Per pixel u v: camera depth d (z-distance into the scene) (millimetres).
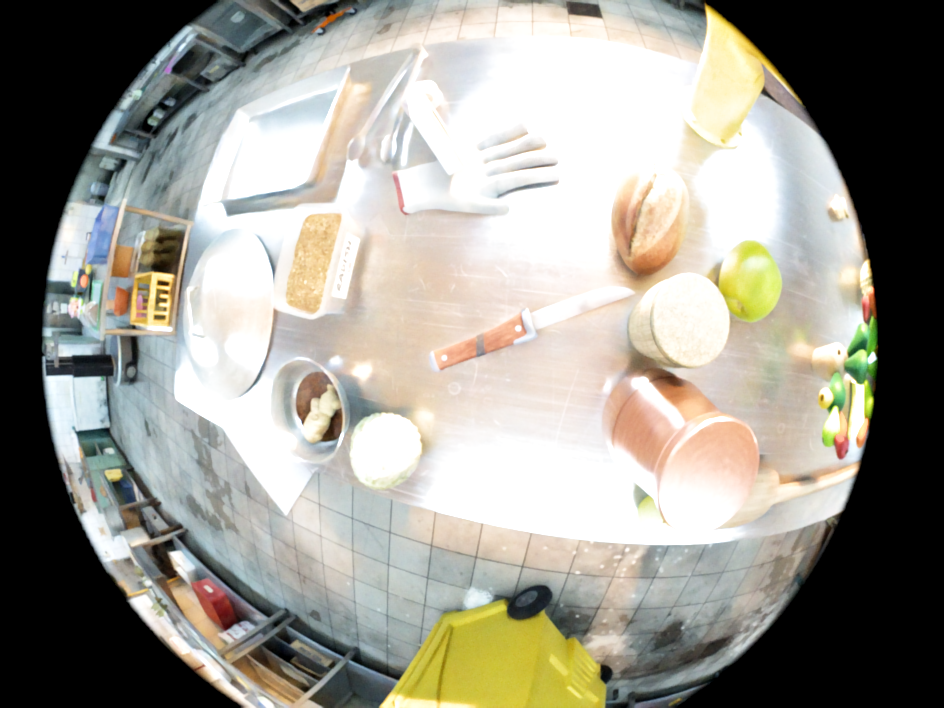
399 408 491
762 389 340
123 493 2200
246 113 607
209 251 593
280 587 1674
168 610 1092
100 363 1873
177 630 1022
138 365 2255
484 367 456
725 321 247
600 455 412
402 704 660
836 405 198
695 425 176
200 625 1387
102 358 1942
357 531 1464
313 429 485
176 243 1660
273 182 576
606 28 1094
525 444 440
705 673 815
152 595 1284
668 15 944
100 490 1762
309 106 560
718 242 361
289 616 1680
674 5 874
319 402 500
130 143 2506
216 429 1778
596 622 1130
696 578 1001
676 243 330
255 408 581
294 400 530
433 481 476
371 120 489
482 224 457
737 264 296
